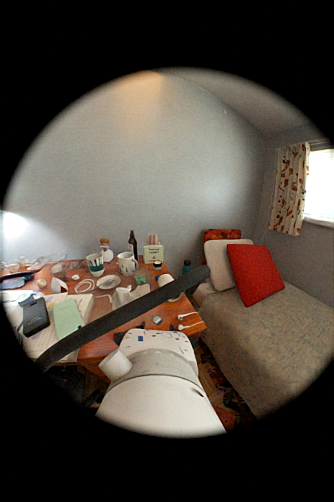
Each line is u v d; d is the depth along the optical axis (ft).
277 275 2.583
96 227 2.152
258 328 1.573
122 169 1.942
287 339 1.264
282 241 3.386
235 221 3.767
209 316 2.273
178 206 2.771
